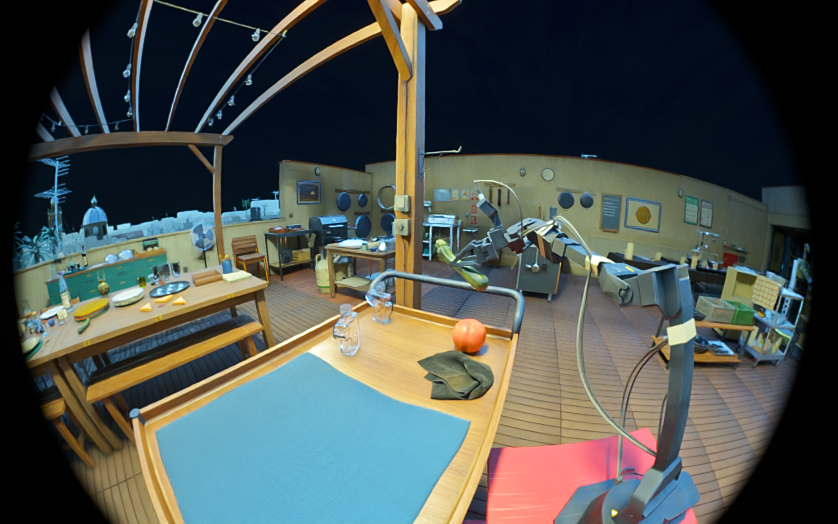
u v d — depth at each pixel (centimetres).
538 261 291.2
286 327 222.2
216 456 17.9
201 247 250.6
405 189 111.6
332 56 138.4
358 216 623.3
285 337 203.0
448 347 54.2
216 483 13.8
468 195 526.2
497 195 493.7
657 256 241.0
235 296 120.2
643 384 111.8
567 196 411.4
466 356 46.1
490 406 34.5
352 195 589.4
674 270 14.6
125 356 99.5
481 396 37.3
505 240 50.0
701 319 97.6
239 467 17.9
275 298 297.9
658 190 301.8
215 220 279.4
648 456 20.1
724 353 79.6
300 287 348.4
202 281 125.0
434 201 569.6
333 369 44.1
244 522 10.5
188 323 192.2
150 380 93.2
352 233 611.4
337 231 456.9
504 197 487.0
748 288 87.1
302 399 34.4
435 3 89.8
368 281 316.8
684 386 11.3
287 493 16.7
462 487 20.0
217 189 272.2
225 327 128.0
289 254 402.1
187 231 248.4
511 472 28.8
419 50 93.2
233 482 15.2
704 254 248.1
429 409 34.6
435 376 43.0
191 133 205.7
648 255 340.6
